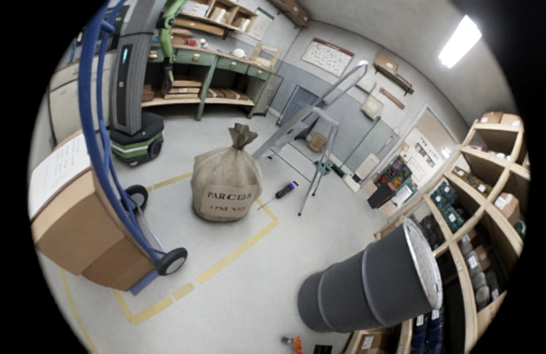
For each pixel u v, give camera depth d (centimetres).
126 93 43.6
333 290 55.8
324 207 155.2
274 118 295.3
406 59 114.2
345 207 177.1
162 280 48.4
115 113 49.4
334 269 68.7
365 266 48.3
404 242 37.1
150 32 26.5
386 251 43.2
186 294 50.7
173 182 90.3
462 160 85.8
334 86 77.2
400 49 103.2
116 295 25.4
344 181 230.2
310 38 196.2
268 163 163.3
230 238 86.0
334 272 65.6
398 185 289.6
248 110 238.5
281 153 194.3
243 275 73.2
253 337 48.4
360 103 203.2
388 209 266.8
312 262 99.9
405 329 31.4
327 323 50.1
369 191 270.9
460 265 26.7
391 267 36.6
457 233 41.9
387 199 212.3
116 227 20.7
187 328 37.9
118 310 20.7
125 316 21.5
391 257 39.0
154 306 36.5
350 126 228.8
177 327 35.6
